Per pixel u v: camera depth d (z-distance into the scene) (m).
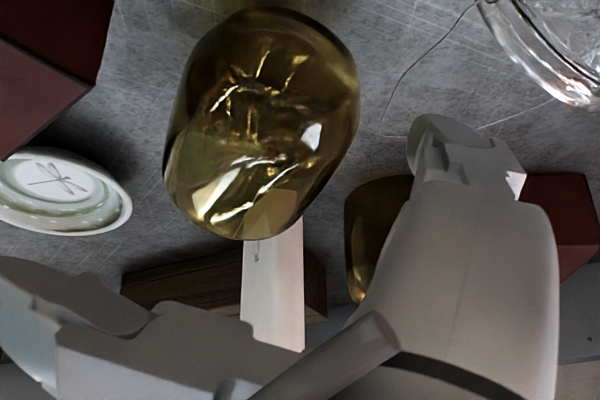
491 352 0.093
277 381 0.089
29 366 0.131
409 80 0.288
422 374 0.082
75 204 0.375
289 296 0.333
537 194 0.358
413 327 0.097
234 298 0.435
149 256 0.470
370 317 0.084
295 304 0.333
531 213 0.126
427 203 0.126
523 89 0.296
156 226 0.424
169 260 0.478
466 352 0.093
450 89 0.295
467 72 0.284
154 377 0.106
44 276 0.132
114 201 0.364
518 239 0.115
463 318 0.097
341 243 0.454
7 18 0.198
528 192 0.359
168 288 0.470
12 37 0.197
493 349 0.094
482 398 0.089
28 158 0.304
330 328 0.572
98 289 0.128
